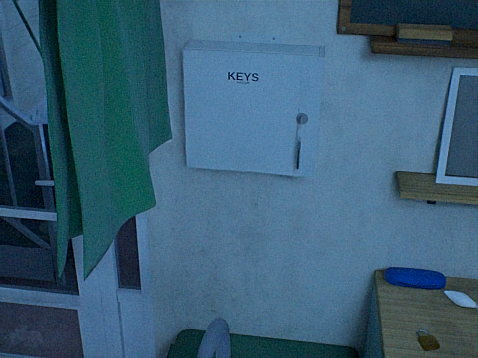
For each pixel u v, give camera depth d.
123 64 0.657
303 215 1.619
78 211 0.676
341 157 1.524
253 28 1.403
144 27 0.770
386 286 1.595
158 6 0.824
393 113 1.451
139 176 0.714
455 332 1.443
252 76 1.363
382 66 1.402
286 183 1.581
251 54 1.340
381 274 1.641
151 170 1.621
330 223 1.619
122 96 0.668
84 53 0.544
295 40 1.402
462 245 1.592
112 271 1.869
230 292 1.777
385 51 1.287
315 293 1.735
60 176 0.585
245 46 1.385
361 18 1.339
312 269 1.697
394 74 1.406
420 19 1.323
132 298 1.919
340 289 1.715
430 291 1.579
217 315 1.826
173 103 1.521
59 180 0.585
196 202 1.648
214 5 1.391
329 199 1.585
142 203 0.724
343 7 1.330
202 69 1.373
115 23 0.631
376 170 1.527
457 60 1.371
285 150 1.438
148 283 1.871
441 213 1.557
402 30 1.280
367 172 1.533
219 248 1.709
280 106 1.388
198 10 1.402
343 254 1.659
